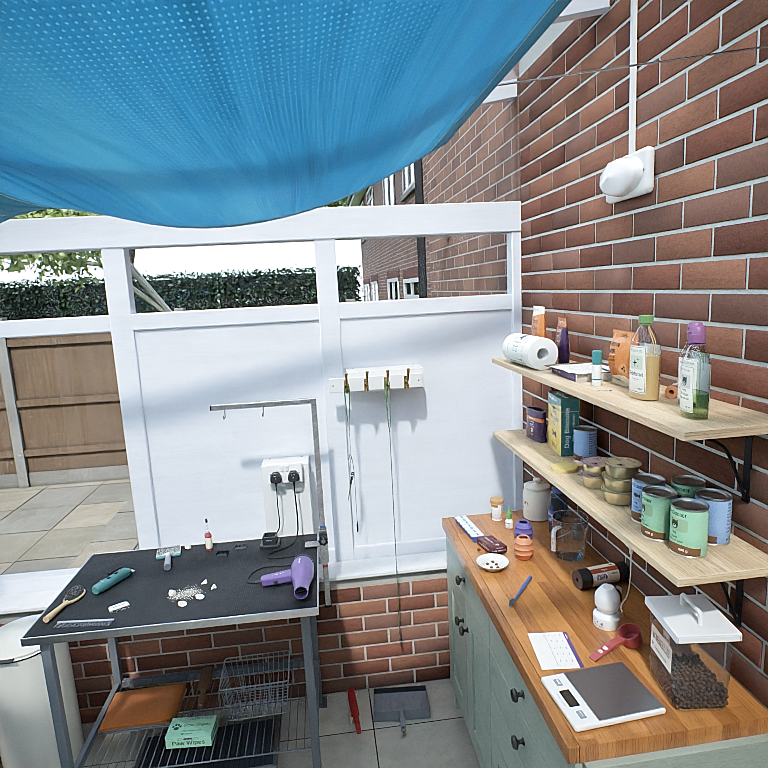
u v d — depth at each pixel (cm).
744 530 125.3
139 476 245.1
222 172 50.0
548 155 213.5
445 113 55.5
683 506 119.6
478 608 186.8
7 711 205.5
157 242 230.2
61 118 32.3
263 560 223.9
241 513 254.9
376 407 254.6
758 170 113.7
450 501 266.1
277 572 205.3
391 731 236.4
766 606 120.1
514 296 252.4
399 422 257.0
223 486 252.0
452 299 249.7
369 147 53.3
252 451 251.1
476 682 199.9
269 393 247.9
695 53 129.5
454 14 29.6
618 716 119.4
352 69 32.2
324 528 233.7
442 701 252.2
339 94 36.0
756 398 119.2
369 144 52.2
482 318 254.0
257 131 39.6
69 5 20.4
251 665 248.1
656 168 147.5
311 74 31.2
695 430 106.5
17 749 208.2
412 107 45.9
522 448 203.0
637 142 155.1
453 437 261.2
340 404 250.7
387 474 260.3
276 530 245.0
